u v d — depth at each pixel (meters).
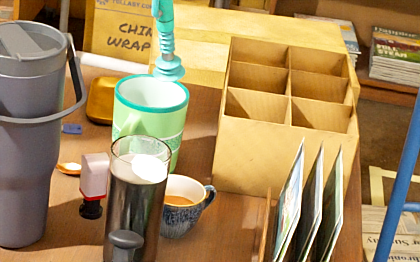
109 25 3.173
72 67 0.950
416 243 1.718
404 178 1.467
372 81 3.198
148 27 3.162
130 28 3.170
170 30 0.914
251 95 1.193
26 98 0.905
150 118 1.107
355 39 3.269
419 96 1.404
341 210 0.960
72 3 3.521
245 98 1.196
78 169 1.161
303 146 1.067
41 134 0.935
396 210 1.496
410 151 1.444
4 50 0.918
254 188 1.163
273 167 1.147
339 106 1.192
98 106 1.313
